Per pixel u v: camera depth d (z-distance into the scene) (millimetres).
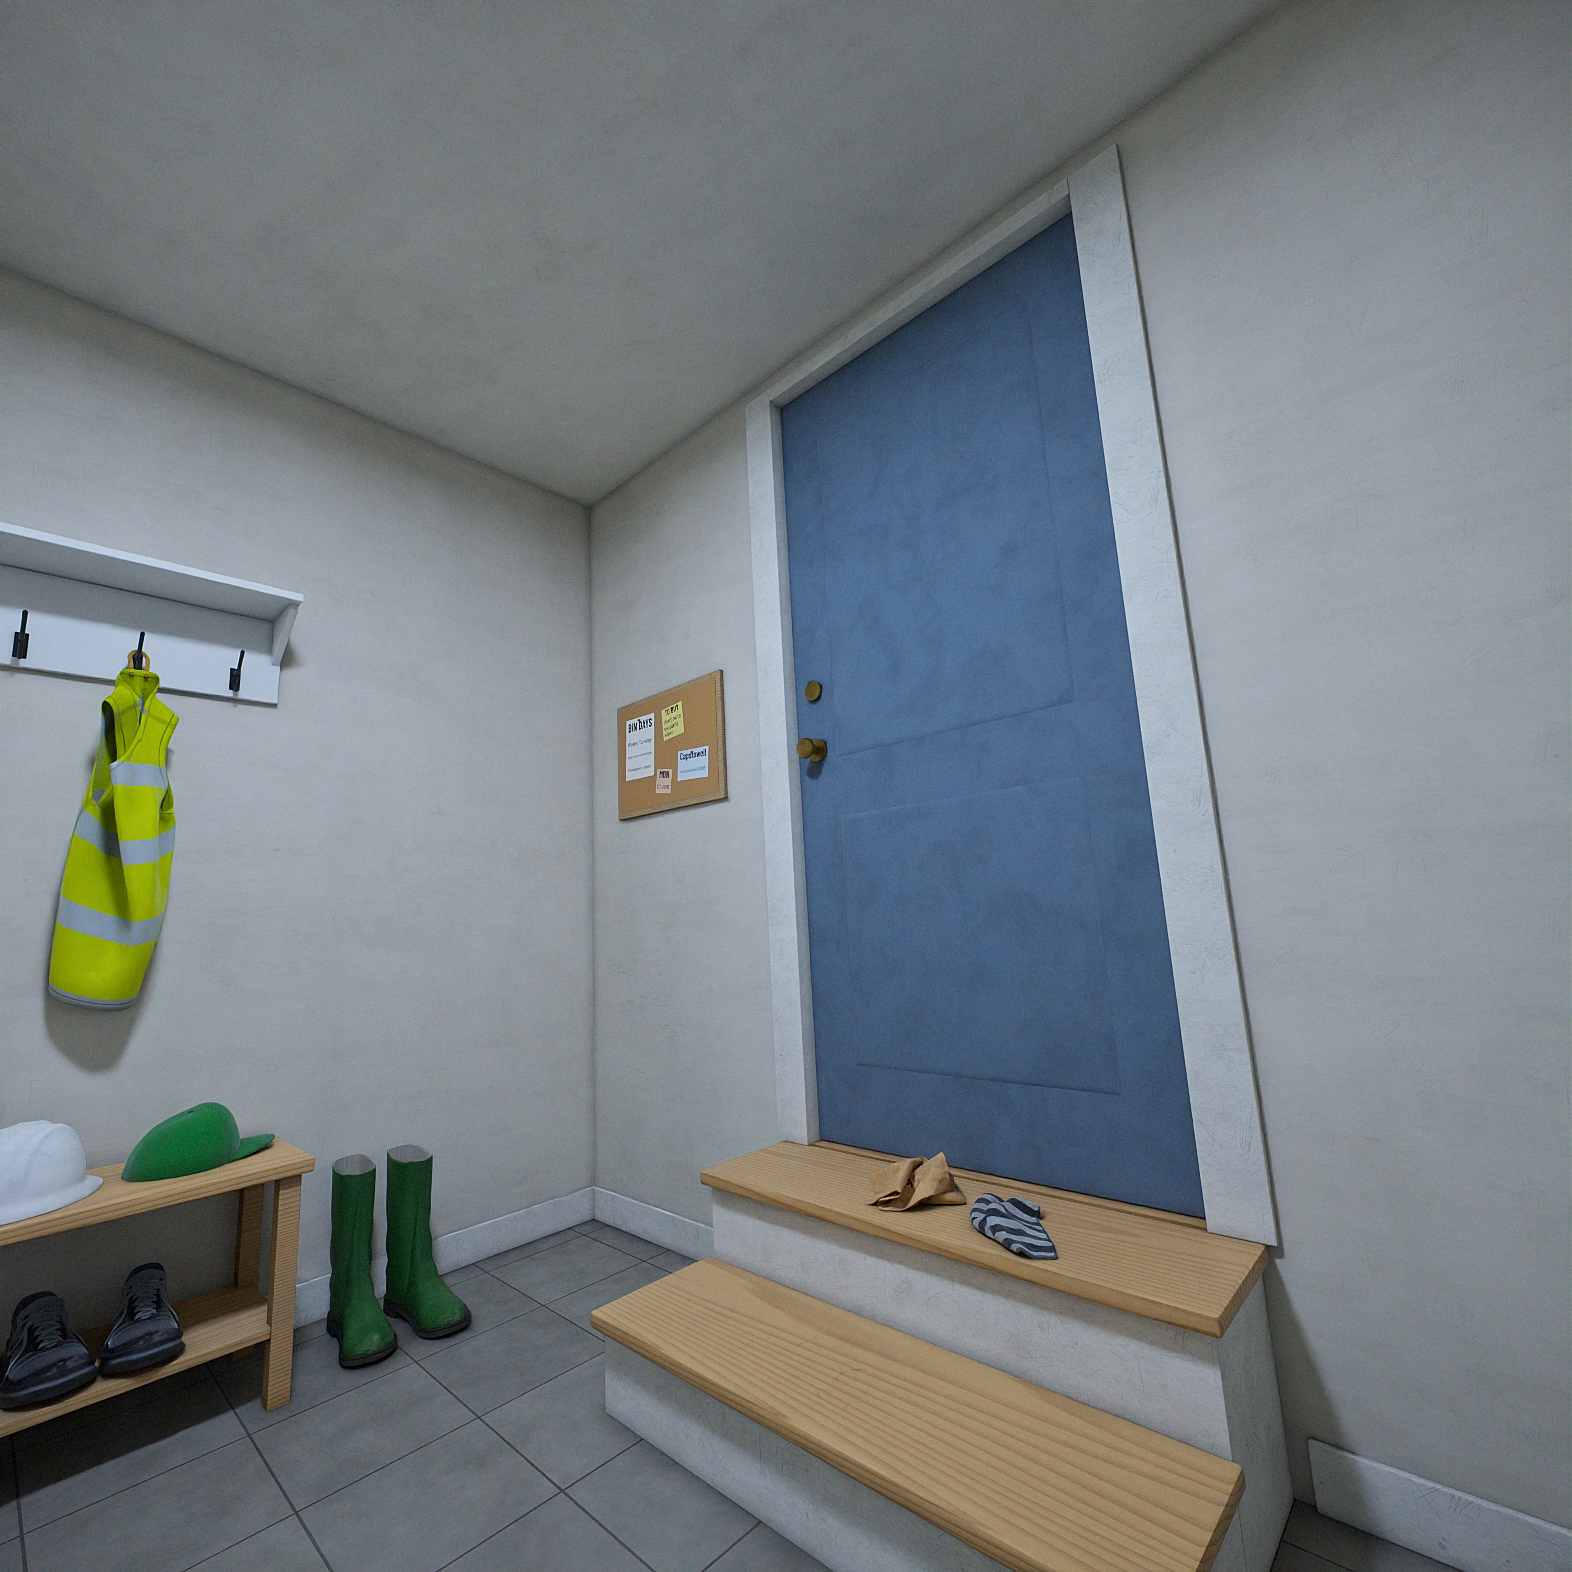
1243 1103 1224
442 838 2246
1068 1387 1134
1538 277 1080
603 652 2673
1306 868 1206
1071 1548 861
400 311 1901
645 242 1745
